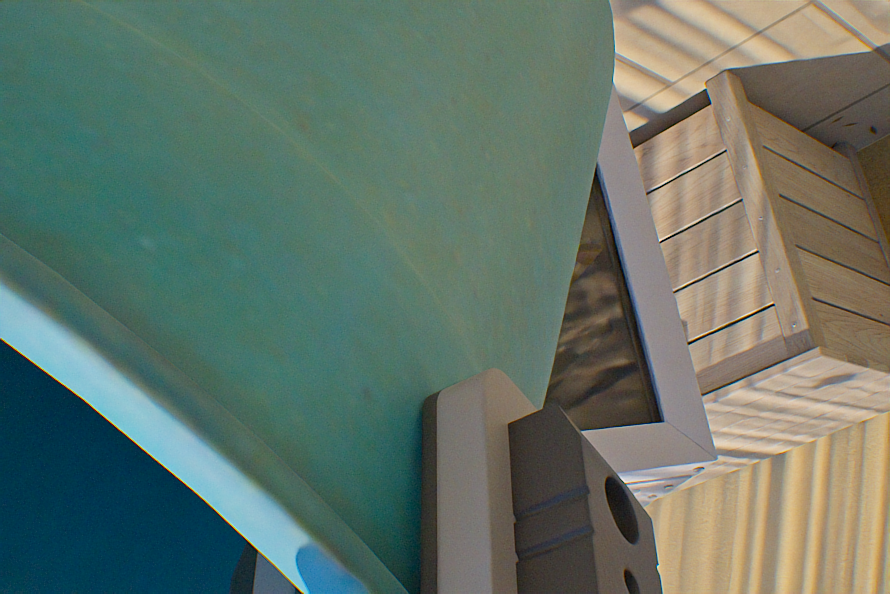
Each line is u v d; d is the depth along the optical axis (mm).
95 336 79
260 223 103
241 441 84
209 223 99
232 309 96
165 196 97
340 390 101
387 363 108
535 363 153
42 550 219
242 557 116
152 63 107
